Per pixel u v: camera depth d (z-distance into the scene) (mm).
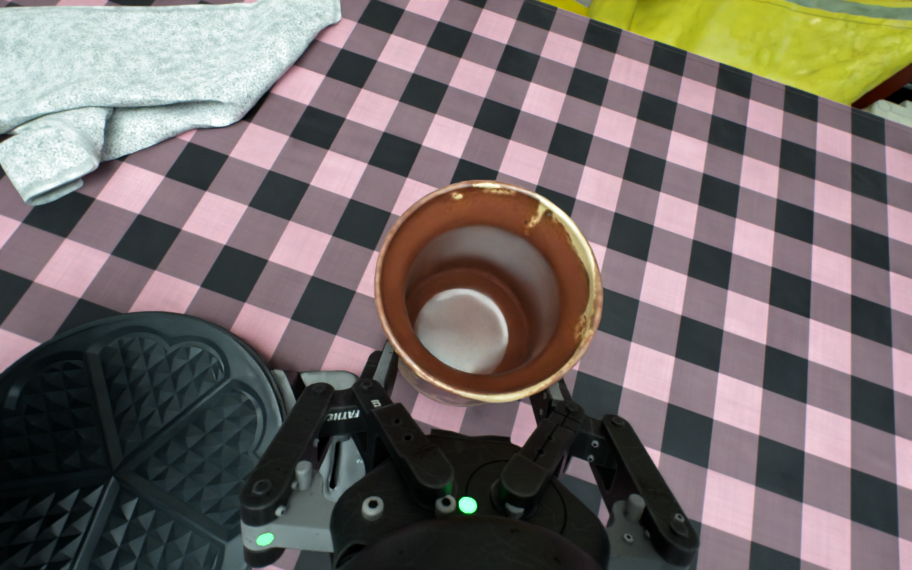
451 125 369
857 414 318
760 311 339
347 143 353
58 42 332
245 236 318
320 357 294
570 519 116
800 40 619
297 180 337
